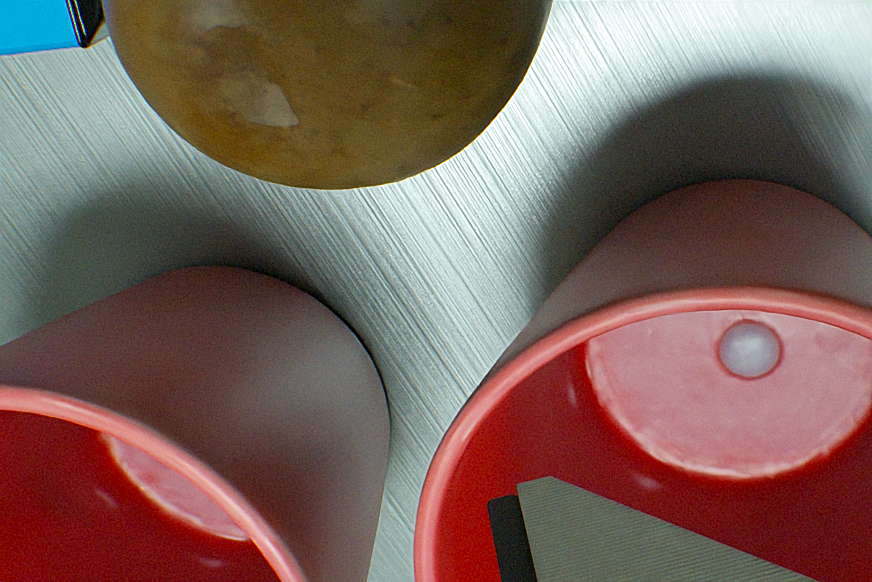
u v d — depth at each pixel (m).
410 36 0.220
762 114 0.288
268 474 0.238
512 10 0.227
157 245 0.314
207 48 0.220
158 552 0.329
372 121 0.232
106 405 0.223
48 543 0.307
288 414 0.259
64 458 0.317
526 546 0.077
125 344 0.247
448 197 0.302
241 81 0.226
